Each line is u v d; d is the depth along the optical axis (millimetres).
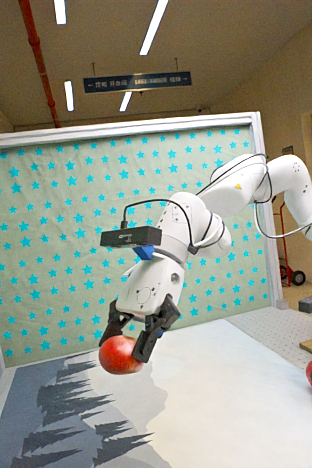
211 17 3235
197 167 1377
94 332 1299
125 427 788
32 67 3727
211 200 769
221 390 887
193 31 3467
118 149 1295
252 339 1173
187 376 987
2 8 2605
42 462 701
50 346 1259
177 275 564
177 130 1350
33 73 3883
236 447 670
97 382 1027
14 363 1229
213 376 965
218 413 791
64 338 1271
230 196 754
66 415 870
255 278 1462
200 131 1374
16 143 1166
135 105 5734
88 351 1280
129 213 1315
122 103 5464
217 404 827
